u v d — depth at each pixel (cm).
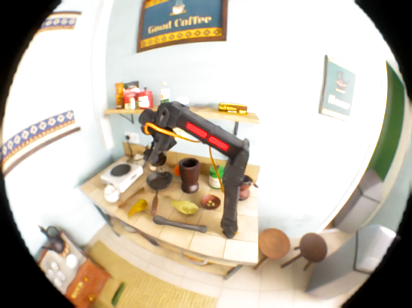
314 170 70.3
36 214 29.5
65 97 56.6
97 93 79.1
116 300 36.4
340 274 26.2
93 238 82.7
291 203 85.7
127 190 71.2
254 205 67.6
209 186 82.2
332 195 72.8
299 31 40.9
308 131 62.6
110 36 64.4
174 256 76.1
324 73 46.4
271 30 45.9
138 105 72.5
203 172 92.8
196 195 74.2
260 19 44.4
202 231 50.1
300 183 77.0
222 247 45.4
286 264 72.0
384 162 64.9
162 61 67.4
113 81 81.4
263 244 76.0
